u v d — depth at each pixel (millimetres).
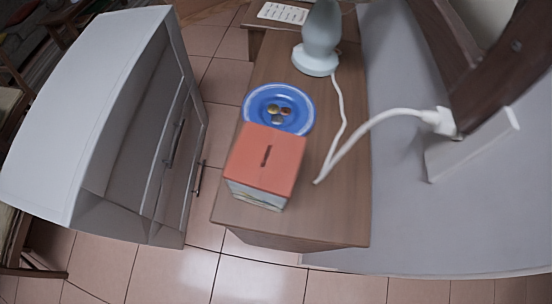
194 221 1084
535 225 88
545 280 852
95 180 427
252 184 261
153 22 626
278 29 591
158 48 648
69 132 431
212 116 1375
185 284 940
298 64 481
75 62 545
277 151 281
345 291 953
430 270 190
